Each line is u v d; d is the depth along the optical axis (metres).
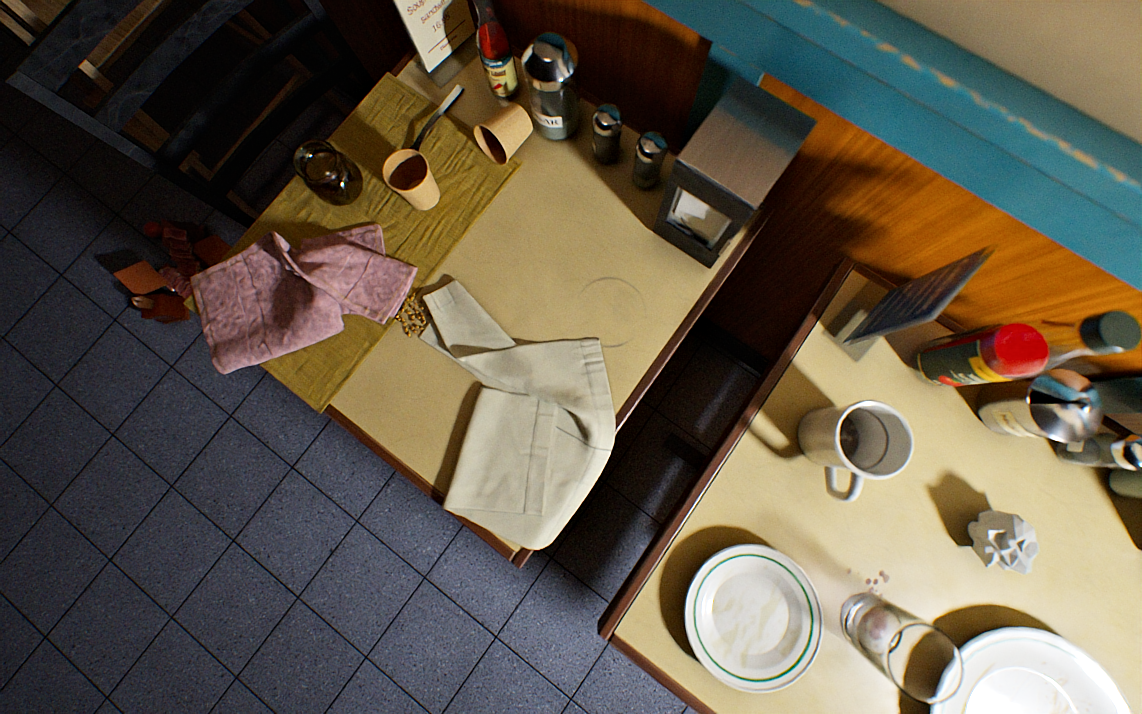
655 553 0.546
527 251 0.615
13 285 1.441
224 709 1.216
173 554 1.288
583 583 1.242
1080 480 0.545
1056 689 0.502
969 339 0.494
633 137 0.639
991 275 0.532
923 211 0.515
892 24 0.375
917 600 0.528
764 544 0.543
